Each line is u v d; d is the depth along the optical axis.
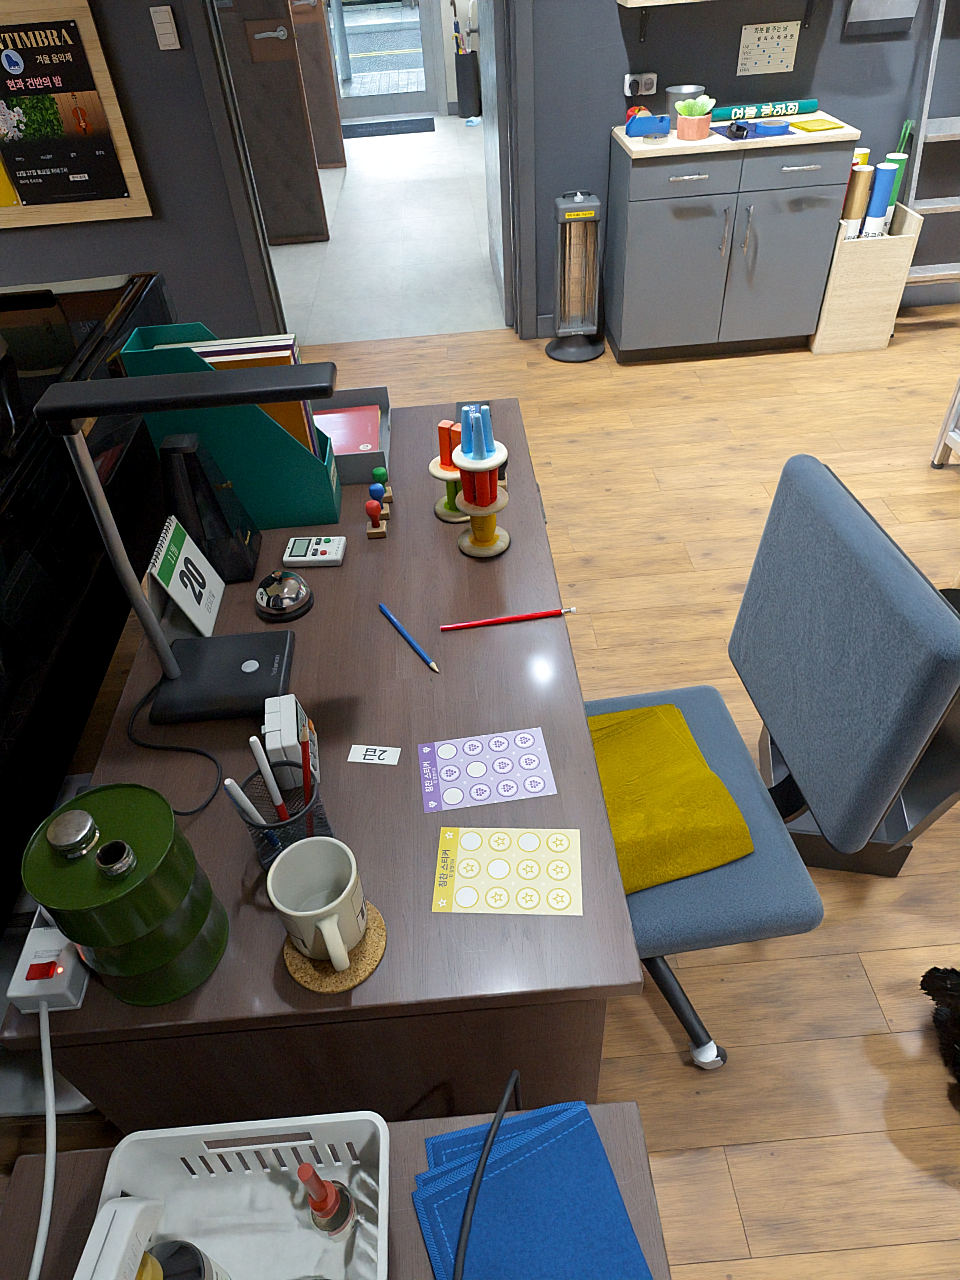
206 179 3.171
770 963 1.507
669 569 2.385
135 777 0.969
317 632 1.142
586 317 3.467
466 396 3.288
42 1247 0.615
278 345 1.183
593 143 3.171
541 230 3.371
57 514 1.079
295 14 5.623
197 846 0.891
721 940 1.085
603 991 0.759
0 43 2.828
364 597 1.194
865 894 1.597
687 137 2.883
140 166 3.128
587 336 3.466
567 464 2.854
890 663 0.883
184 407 0.792
